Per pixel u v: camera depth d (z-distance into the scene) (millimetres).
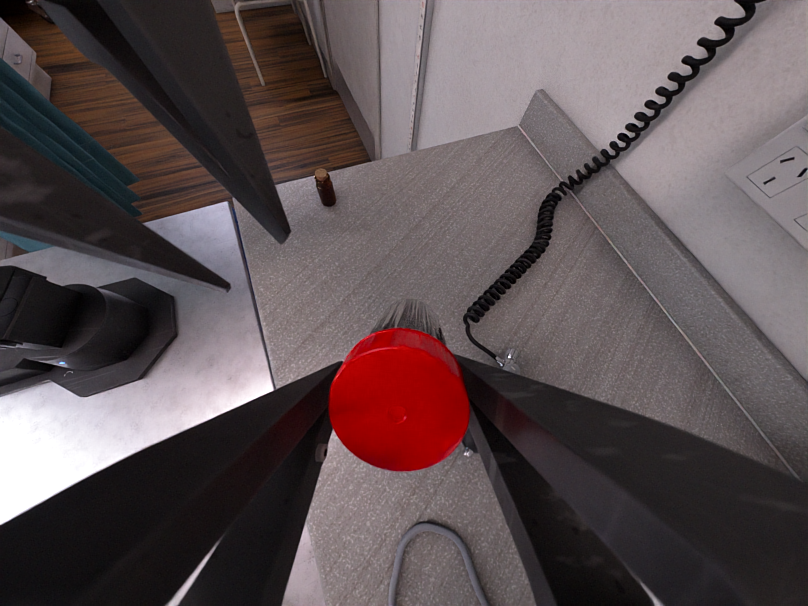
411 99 827
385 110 1118
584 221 408
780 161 223
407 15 725
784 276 262
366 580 239
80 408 413
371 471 271
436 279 356
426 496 265
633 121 334
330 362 308
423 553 249
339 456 274
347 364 64
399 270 358
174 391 429
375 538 251
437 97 723
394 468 69
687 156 298
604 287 366
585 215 412
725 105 261
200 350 455
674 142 305
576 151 398
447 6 571
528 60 438
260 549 51
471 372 73
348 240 371
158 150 1580
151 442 401
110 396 421
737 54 244
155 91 55
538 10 396
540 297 355
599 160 362
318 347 314
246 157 52
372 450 69
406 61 814
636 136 313
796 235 228
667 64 289
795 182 219
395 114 1033
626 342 338
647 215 341
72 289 398
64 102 1682
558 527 52
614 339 339
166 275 55
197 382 436
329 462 271
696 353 338
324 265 354
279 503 57
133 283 483
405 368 62
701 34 260
